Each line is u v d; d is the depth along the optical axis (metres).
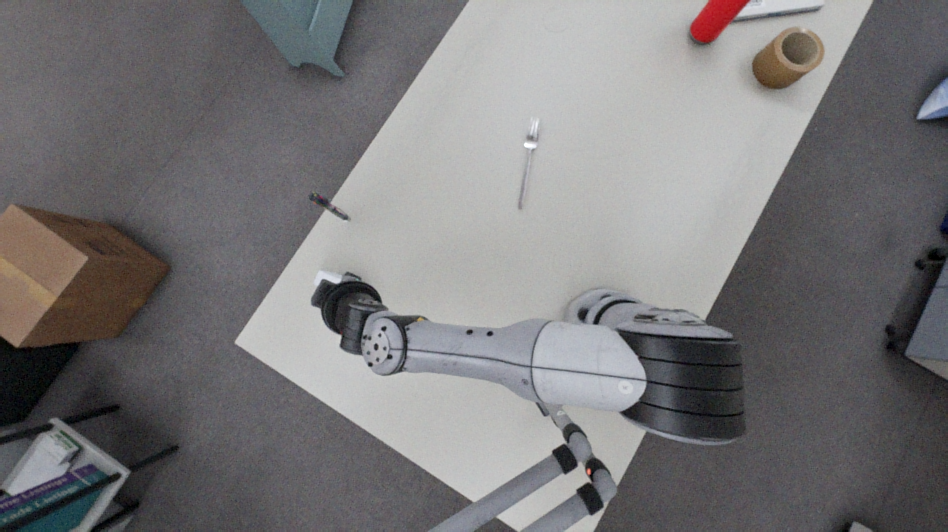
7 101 1.432
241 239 1.349
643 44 0.631
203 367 1.287
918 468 1.221
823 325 1.288
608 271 0.578
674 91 0.619
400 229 0.591
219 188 1.376
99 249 1.132
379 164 0.606
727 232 0.585
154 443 1.254
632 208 0.592
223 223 1.357
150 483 1.236
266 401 1.269
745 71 0.623
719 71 0.623
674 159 0.603
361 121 1.408
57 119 1.420
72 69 1.449
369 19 1.467
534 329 0.185
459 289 0.576
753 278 1.312
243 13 1.476
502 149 0.608
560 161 0.604
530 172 0.602
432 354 0.209
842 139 1.381
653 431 0.149
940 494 1.210
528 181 0.600
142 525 1.218
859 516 1.203
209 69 1.443
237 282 1.327
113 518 1.142
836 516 1.204
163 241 1.350
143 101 1.427
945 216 1.331
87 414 1.168
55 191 1.380
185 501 1.227
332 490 1.228
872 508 1.206
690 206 0.592
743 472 1.224
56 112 1.424
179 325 1.308
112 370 1.288
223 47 1.456
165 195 1.374
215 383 1.279
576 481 0.537
